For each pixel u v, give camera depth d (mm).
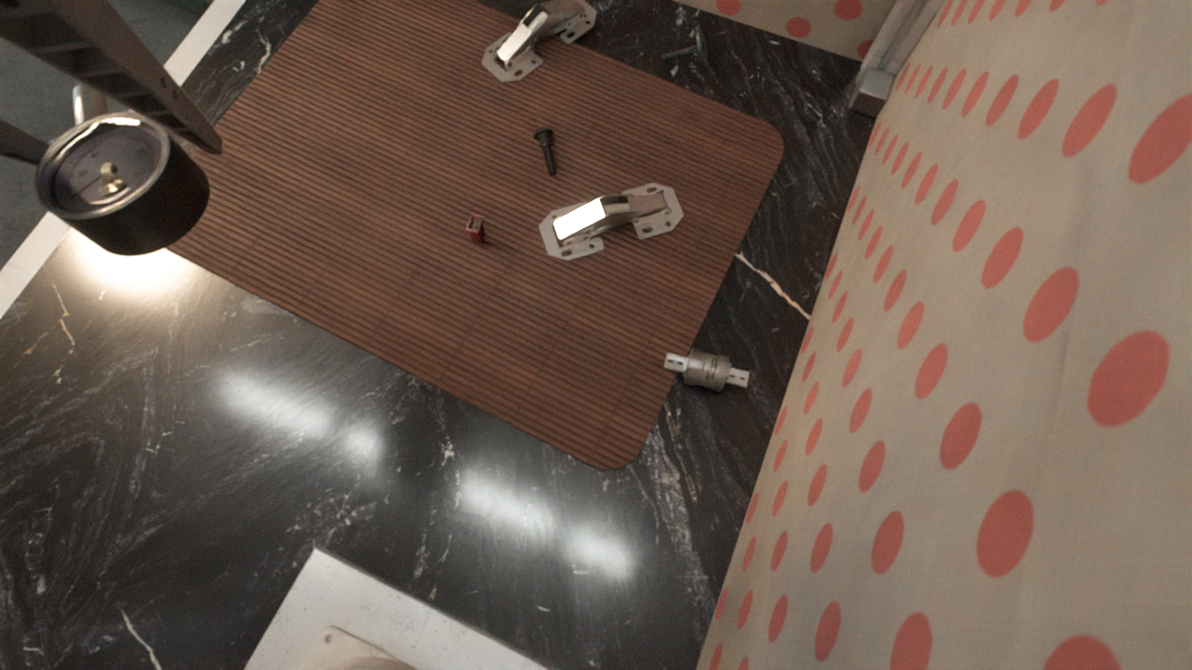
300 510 504
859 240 492
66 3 197
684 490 512
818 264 577
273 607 482
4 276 568
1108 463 151
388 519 503
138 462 515
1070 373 178
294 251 571
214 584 486
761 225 589
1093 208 199
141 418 526
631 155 607
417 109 621
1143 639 125
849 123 626
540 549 496
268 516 503
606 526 502
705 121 620
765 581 384
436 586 487
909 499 242
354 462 516
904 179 432
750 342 552
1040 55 288
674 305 558
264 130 611
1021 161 263
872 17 603
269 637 461
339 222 581
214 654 471
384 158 603
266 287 560
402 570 491
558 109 623
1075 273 194
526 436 524
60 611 480
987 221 272
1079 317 184
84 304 558
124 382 536
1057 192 224
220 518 502
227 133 610
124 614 479
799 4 620
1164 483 134
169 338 549
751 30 661
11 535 497
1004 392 206
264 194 589
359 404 532
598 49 651
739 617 409
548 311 555
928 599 203
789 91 637
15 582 486
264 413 529
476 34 651
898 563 231
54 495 506
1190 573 121
